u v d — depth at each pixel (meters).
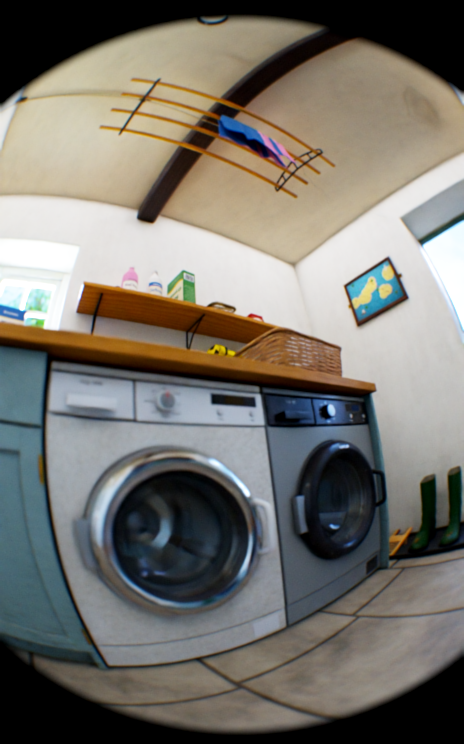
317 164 1.397
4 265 1.172
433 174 1.194
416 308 1.477
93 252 1.336
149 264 1.534
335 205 1.754
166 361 0.685
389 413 1.590
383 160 1.266
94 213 1.409
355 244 1.882
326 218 1.889
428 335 1.404
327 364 1.212
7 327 0.454
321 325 2.126
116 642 0.350
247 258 2.073
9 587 0.251
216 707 0.168
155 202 1.491
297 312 2.179
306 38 0.301
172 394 0.697
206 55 0.512
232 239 2.062
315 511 0.793
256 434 0.831
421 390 1.422
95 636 0.329
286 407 0.931
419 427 1.401
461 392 1.192
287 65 0.560
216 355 0.767
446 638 0.184
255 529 0.662
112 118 0.848
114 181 1.338
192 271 1.705
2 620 0.152
